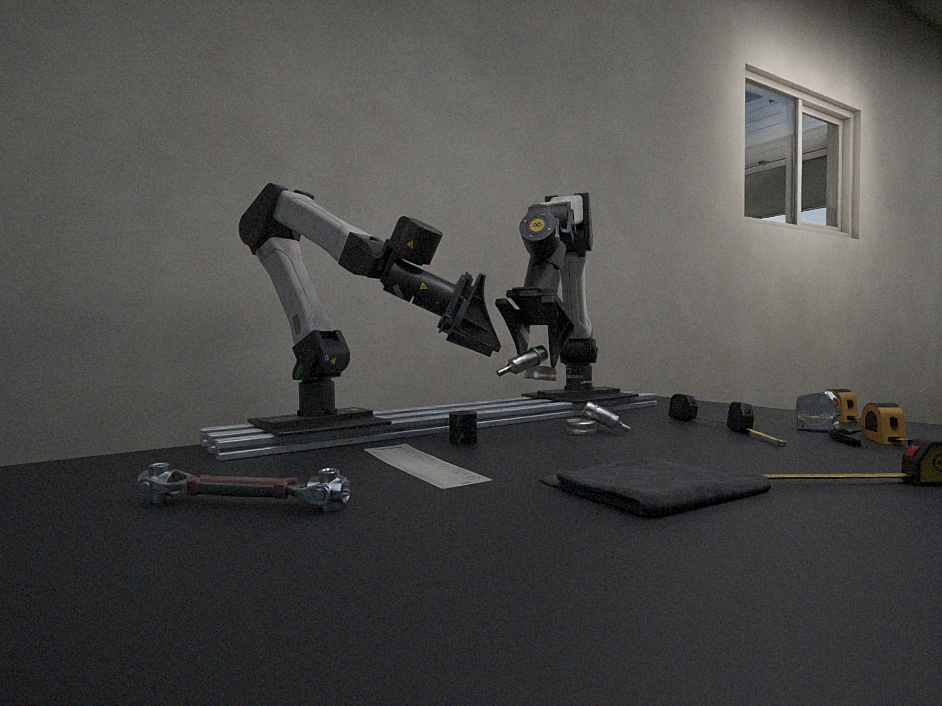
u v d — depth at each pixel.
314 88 1.333
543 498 0.662
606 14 1.828
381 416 1.120
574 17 1.756
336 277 1.376
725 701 0.298
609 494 0.636
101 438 1.129
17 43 1.040
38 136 1.061
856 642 0.351
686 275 2.083
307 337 1.003
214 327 1.233
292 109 1.308
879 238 2.895
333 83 1.357
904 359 3.098
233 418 1.260
